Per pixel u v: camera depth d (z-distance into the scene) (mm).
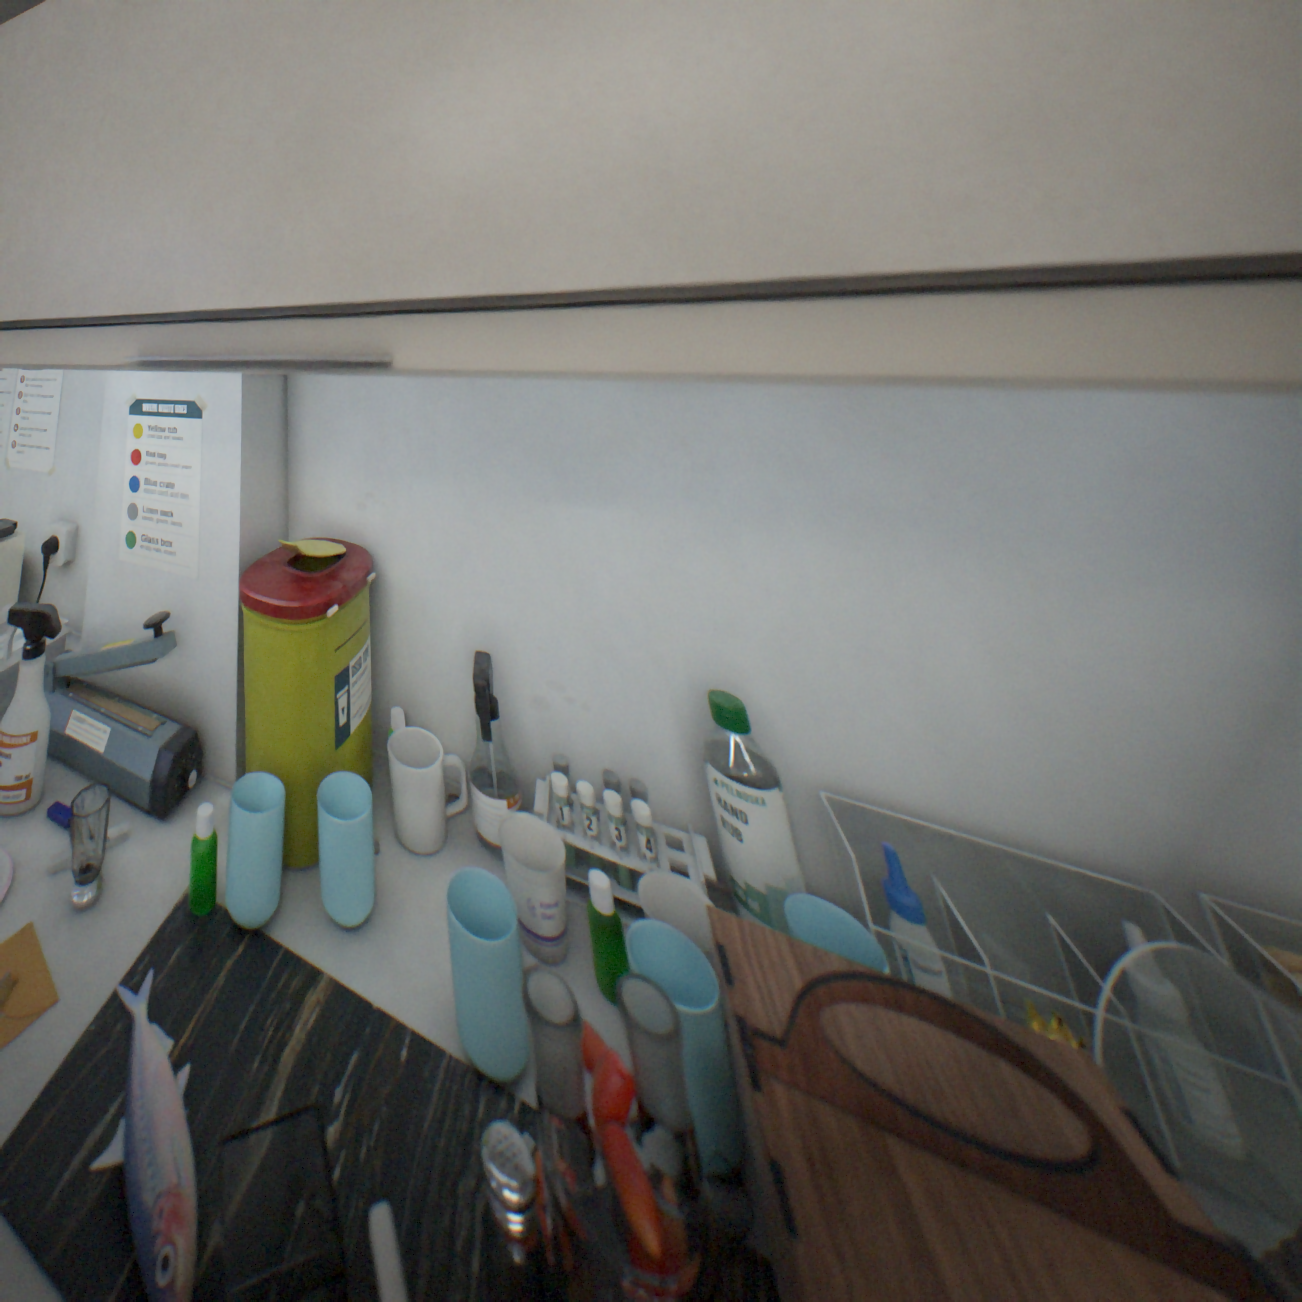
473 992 467
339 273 424
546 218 356
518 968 475
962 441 602
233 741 773
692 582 685
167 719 802
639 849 630
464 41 421
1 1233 383
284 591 741
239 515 862
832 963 368
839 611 616
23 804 725
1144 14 246
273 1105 442
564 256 344
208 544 876
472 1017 464
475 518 829
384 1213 277
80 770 783
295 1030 490
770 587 649
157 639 806
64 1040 488
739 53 324
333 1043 480
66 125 680
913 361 274
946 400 616
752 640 645
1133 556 528
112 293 554
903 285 284
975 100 267
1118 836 494
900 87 282
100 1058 473
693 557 691
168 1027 494
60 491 1298
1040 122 254
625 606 712
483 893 530
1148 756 497
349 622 754
